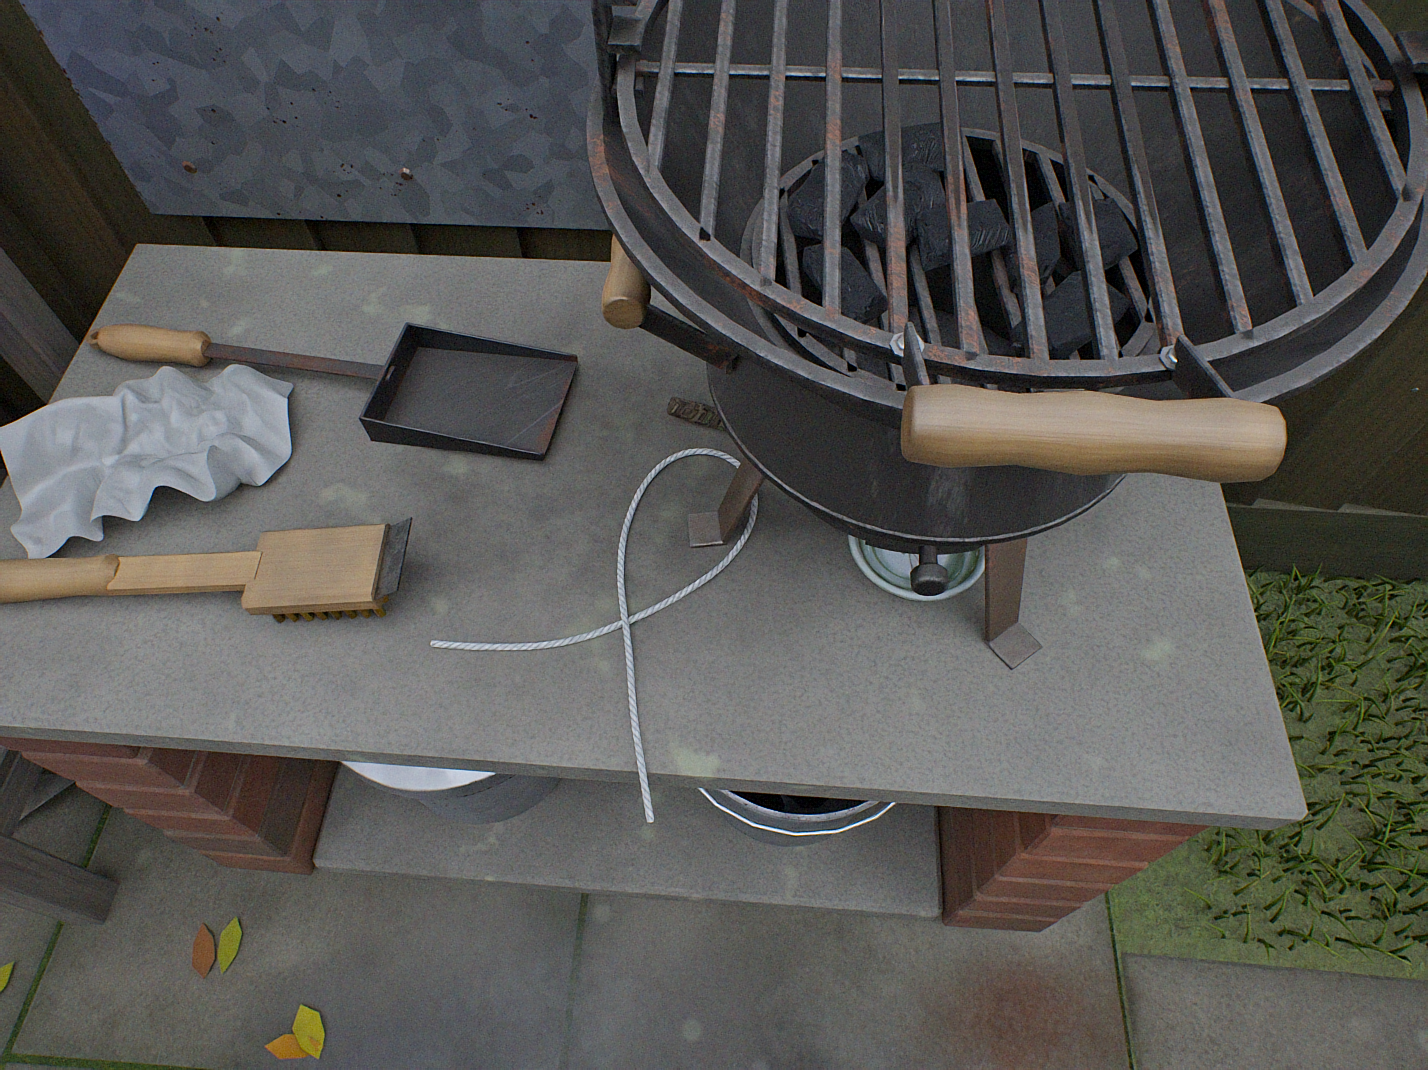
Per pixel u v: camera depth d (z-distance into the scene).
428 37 0.682
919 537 0.486
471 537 0.692
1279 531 1.146
